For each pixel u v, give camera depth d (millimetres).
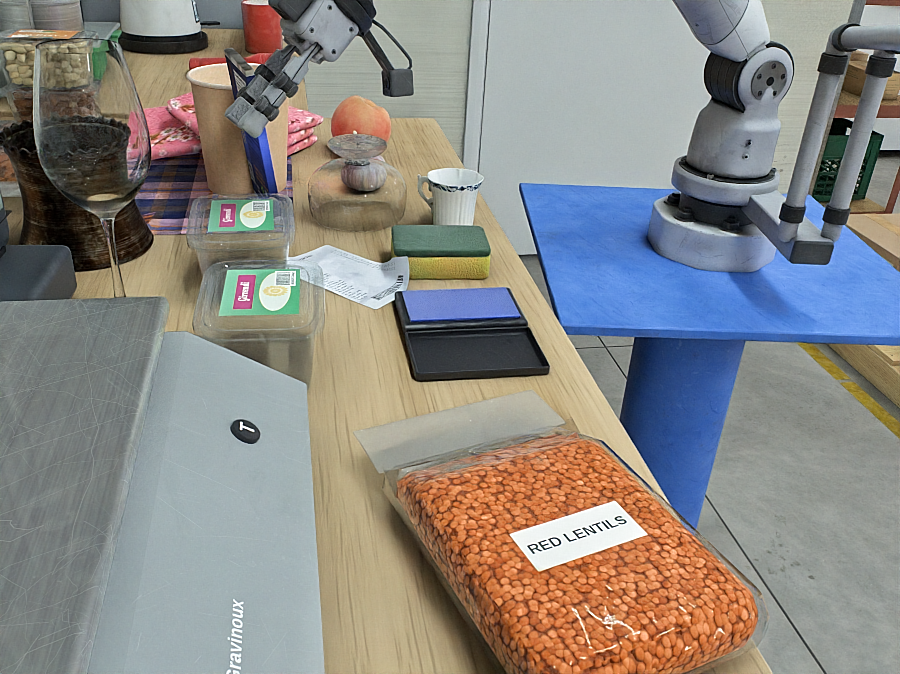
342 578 472
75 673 289
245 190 977
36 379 444
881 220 2759
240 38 1840
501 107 2818
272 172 890
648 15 2752
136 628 331
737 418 2246
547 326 746
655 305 873
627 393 1119
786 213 808
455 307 738
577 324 828
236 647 352
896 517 1923
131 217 823
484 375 662
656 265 963
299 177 1058
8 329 488
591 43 2764
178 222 908
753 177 930
